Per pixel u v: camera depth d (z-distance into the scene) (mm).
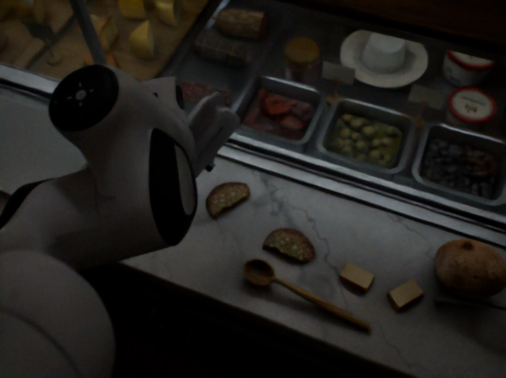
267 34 1265
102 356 257
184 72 1196
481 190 941
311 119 1061
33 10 1214
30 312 229
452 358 747
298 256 829
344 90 1156
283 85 1077
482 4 561
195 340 1248
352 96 1145
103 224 441
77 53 1214
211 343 1205
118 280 1095
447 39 545
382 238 857
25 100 1048
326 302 778
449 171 955
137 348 1640
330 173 925
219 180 929
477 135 982
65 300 249
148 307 1154
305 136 989
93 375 244
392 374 758
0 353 203
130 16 1256
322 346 780
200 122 629
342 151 992
